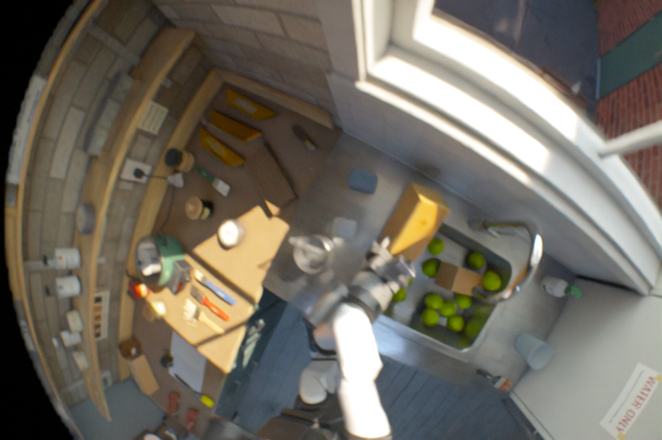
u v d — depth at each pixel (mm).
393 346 687
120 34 238
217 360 686
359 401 289
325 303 364
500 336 690
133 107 347
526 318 693
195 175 712
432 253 823
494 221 553
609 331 447
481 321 720
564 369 531
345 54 309
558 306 695
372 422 273
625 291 454
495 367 685
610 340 426
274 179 679
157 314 654
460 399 1562
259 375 1557
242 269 702
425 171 683
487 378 671
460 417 1554
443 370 684
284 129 720
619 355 367
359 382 296
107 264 510
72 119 220
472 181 554
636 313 379
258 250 705
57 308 238
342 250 697
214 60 592
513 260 698
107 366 499
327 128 721
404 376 1569
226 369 690
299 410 561
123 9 190
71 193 295
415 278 865
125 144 353
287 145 718
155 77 350
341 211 702
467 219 701
